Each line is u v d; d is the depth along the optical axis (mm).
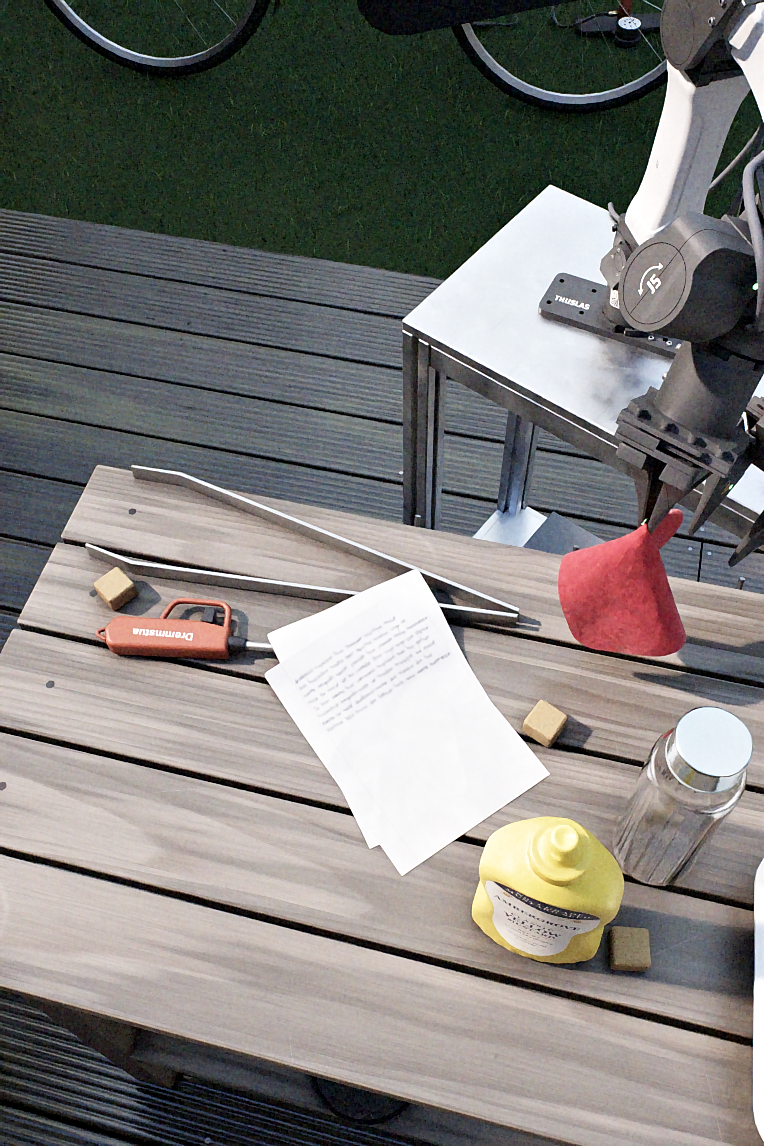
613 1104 739
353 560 994
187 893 826
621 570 819
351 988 784
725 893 819
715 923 806
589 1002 792
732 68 916
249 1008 777
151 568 975
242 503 1017
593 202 2561
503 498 1859
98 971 793
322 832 850
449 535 1009
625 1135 729
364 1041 764
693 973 787
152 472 1037
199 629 931
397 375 2266
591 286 1246
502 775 873
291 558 997
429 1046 762
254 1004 779
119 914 816
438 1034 766
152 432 2186
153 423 2202
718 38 851
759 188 646
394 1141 1469
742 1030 764
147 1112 1493
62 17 2809
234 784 883
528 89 2740
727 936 801
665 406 711
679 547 2010
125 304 2400
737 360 680
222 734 898
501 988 783
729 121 956
